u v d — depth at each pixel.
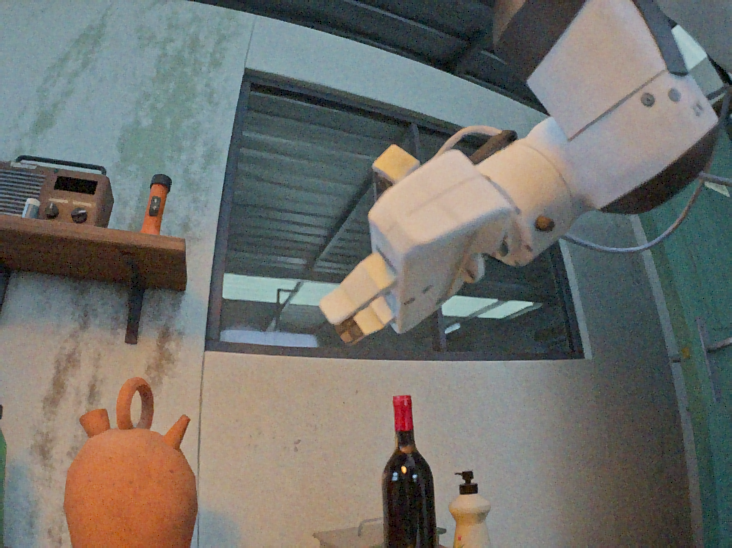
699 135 0.177
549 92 0.229
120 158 0.843
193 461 0.673
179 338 0.753
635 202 0.227
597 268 1.388
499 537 0.832
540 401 1.037
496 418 0.961
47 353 0.635
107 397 0.655
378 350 0.945
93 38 0.935
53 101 0.820
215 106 1.003
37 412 0.588
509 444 0.946
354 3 1.881
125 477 0.416
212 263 0.845
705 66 1.267
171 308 0.769
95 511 0.383
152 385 0.698
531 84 0.243
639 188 0.211
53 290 0.681
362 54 1.332
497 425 0.954
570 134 0.238
